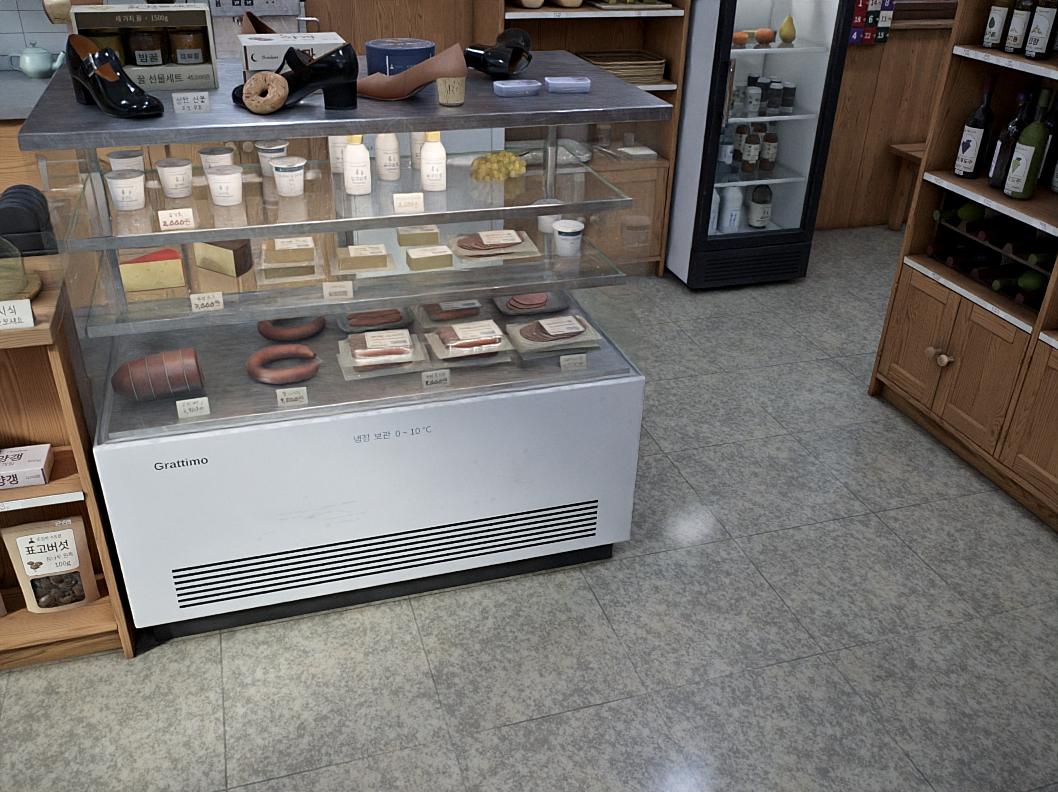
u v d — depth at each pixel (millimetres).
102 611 2116
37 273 1925
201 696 2049
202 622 2201
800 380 3404
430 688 2085
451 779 1879
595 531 2379
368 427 2036
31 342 1710
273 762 1904
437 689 2083
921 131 4751
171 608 2108
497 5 3483
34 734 1949
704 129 3767
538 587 2388
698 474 2855
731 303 4000
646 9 3667
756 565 2485
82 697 2038
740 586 2411
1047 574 2483
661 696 2082
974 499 2776
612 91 1990
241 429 1952
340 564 2190
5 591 2165
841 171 4723
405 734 1973
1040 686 2136
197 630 2208
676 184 4062
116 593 2046
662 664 2166
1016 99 2891
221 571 2101
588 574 2437
